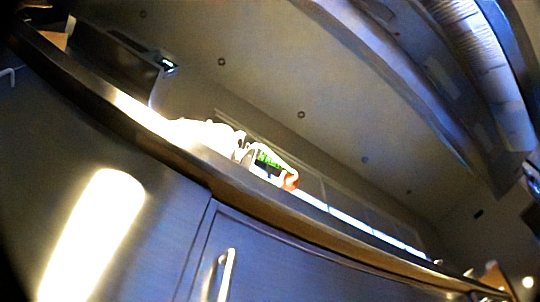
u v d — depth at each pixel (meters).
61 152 0.236
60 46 0.490
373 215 2.436
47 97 0.266
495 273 1.584
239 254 0.349
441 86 1.844
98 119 0.383
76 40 0.787
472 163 1.714
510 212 2.427
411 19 1.571
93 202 0.230
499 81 1.491
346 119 2.643
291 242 0.439
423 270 0.563
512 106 1.580
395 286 0.522
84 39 0.789
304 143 2.666
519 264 1.850
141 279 0.205
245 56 2.305
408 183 3.136
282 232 0.447
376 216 2.466
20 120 0.203
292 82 2.439
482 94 1.752
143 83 0.912
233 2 2.020
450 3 1.240
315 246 0.472
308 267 0.415
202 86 2.149
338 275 0.443
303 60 2.313
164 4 2.002
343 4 1.187
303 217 0.425
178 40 2.210
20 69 0.241
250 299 0.293
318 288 0.384
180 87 1.867
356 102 2.530
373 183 3.137
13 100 0.205
